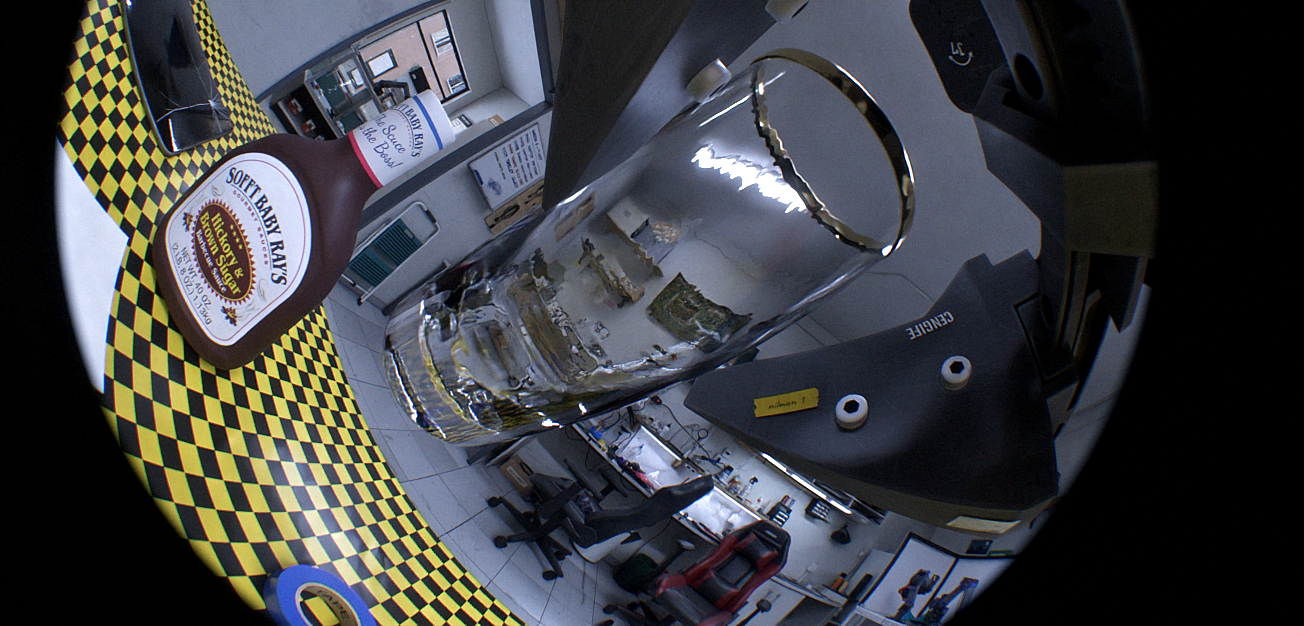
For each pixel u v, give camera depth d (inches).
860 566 30.77
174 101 3.76
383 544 3.41
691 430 80.45
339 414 6.70
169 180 3.36
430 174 75.91
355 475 5.03
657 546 55.81
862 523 44.06
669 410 87.32
